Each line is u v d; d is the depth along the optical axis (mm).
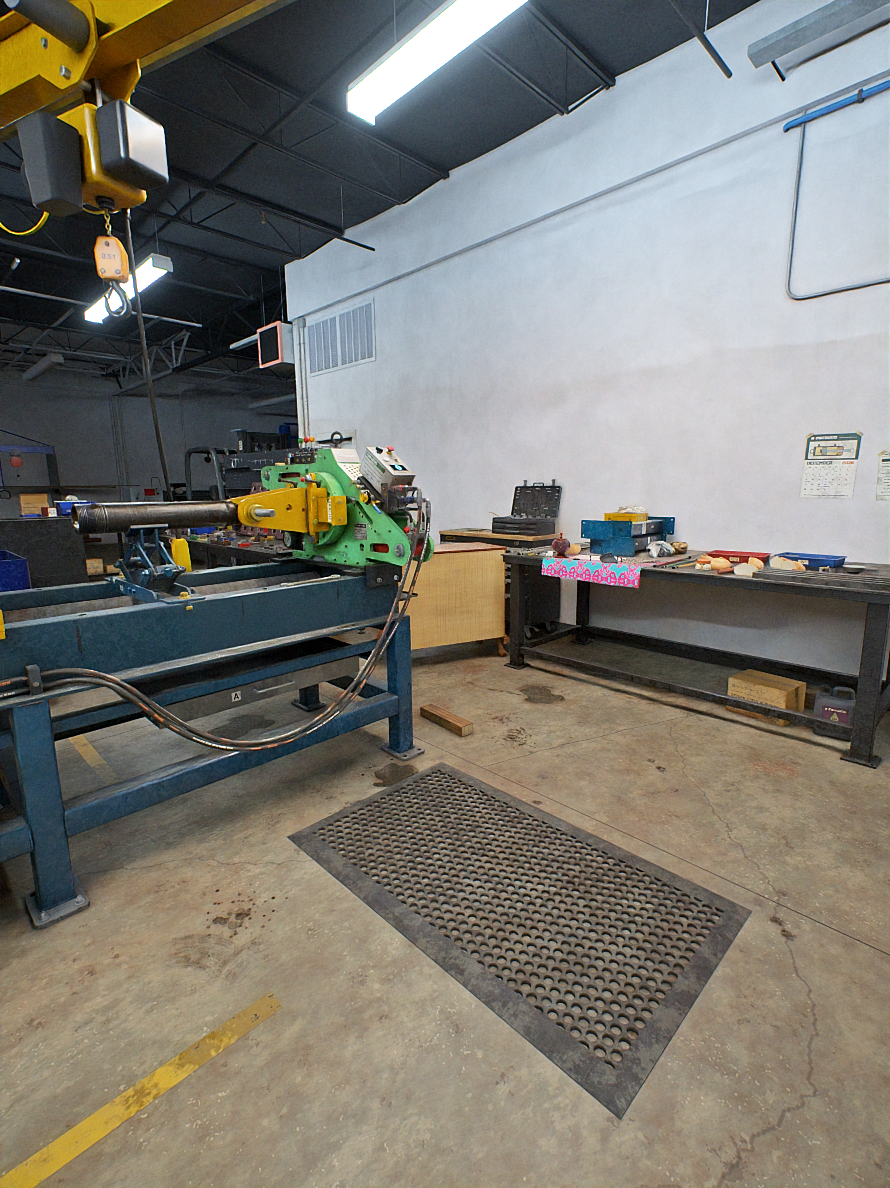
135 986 1666
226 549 5565
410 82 3021
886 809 2515
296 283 7784
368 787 2732
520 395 5499
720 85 3913
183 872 2150
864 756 2916
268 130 4326
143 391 15004
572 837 2324
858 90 3423
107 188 2177
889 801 2577
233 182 5812
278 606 2524
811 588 2947
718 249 4115
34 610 2506
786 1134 1278
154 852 2270
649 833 2353
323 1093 1368
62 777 2870
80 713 2014
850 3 3079
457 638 4548
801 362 3848
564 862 2172
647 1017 1539
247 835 2370
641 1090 1368
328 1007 1589
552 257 5062
